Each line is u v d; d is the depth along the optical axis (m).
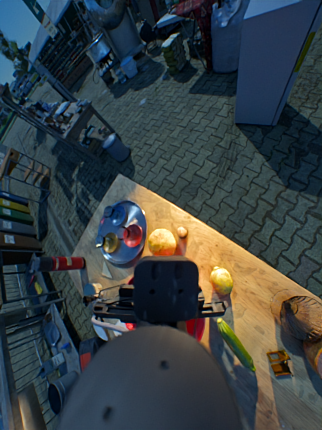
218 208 1.245
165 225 0.585
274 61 0.715
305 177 0.965
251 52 0.724
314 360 0.231
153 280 0.087
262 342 0.342
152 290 0.092
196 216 1.317
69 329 1.669
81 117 1.538
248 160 1.213
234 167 1.261
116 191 0.756
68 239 2.105
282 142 1.103
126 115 2.294
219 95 1.542
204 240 0.505
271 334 0.338
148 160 1.745
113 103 2.684
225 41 1.253
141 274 0.087
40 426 0.727
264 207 1.070
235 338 0.332
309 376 0.271
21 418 0.680
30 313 2.216
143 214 0.637
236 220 1.151
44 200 2.953
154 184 1.606
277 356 0.315
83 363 0.886
